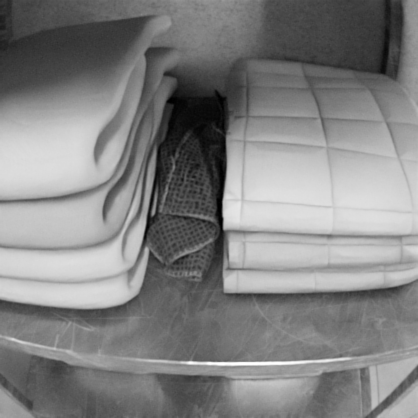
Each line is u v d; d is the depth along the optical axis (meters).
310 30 0.564
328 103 0.403
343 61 0.595
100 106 0.285
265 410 0.640
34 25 0.561
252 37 0.583
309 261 0.337
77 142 0.261
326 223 0.307
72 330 0.368
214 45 0.597
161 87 0.511
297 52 0.594
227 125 0.472
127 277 0.365
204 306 0.386
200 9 0.554
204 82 0.644
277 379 0.682
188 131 0.463
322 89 0.428
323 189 0.313
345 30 0.554
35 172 0.256
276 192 0.315
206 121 0.492
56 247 0.293
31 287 0.360
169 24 0.486
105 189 0.297
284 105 0.403
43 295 0.359
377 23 0.532
